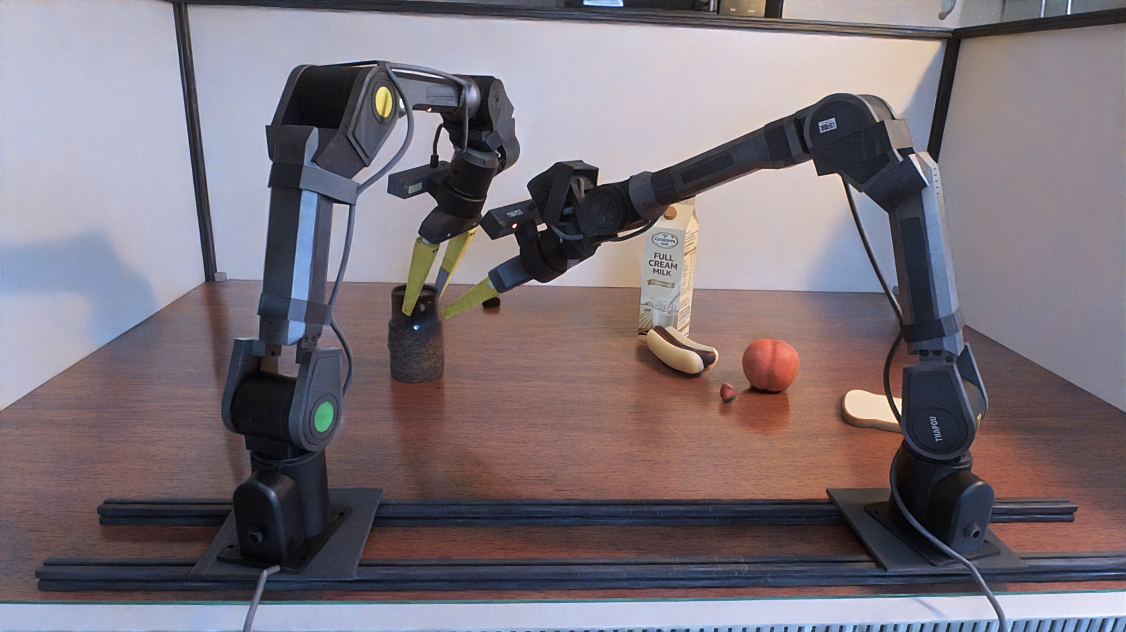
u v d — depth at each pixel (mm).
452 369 1109
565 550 686
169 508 691
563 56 1443
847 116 619
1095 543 725
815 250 1606
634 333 1305
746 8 1624
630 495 784
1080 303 1137
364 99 607
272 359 646
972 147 1420
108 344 1153
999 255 1335
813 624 608
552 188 856
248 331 1237
